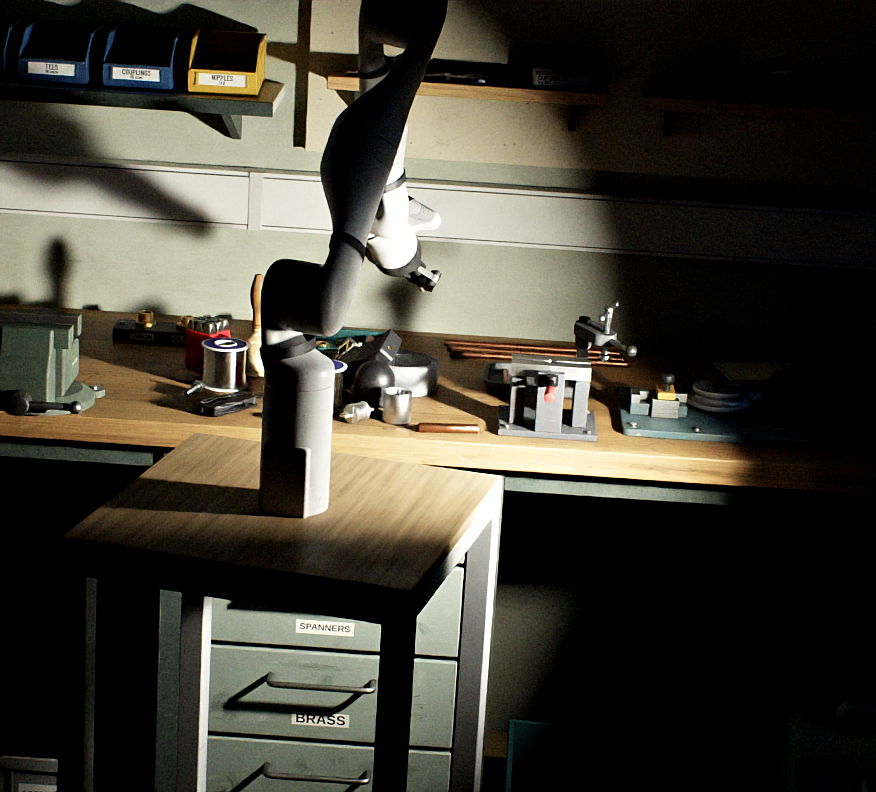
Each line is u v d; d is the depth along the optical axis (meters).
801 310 3.964
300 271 2.910
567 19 3.807
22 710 3.942
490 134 3.867
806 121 3.840
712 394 3.558
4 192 3.918
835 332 3.973
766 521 4.077
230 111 3.697
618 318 3.981
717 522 4.081
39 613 4.182
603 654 4.162
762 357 3.964
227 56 3.853
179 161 3.931
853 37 3.797
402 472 3.179
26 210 3.926
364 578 2.786
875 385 3.836
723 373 3.846
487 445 3.405
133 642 4.191
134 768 3.874
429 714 3.564
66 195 3.915
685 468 3.403
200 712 3.379
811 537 4.082
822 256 3.895
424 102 3.856
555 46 3.820
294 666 3.550
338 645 3.537
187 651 3.357
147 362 3.712
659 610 4.133
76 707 2.920
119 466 4.094
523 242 3.908
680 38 3.809
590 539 4.099
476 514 3.058
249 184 3.896
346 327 3.992
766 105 3.732
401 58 2.998
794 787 3.700
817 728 3.709
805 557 4.093
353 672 3.549
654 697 4.182
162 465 3.148
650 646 4.154
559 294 3.973
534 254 3.954
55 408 3.295
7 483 4.112
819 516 4.070
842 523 4.072
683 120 3.847
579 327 3.481
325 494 3.003
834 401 3.729
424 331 4.001
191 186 3.902
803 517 4.072
